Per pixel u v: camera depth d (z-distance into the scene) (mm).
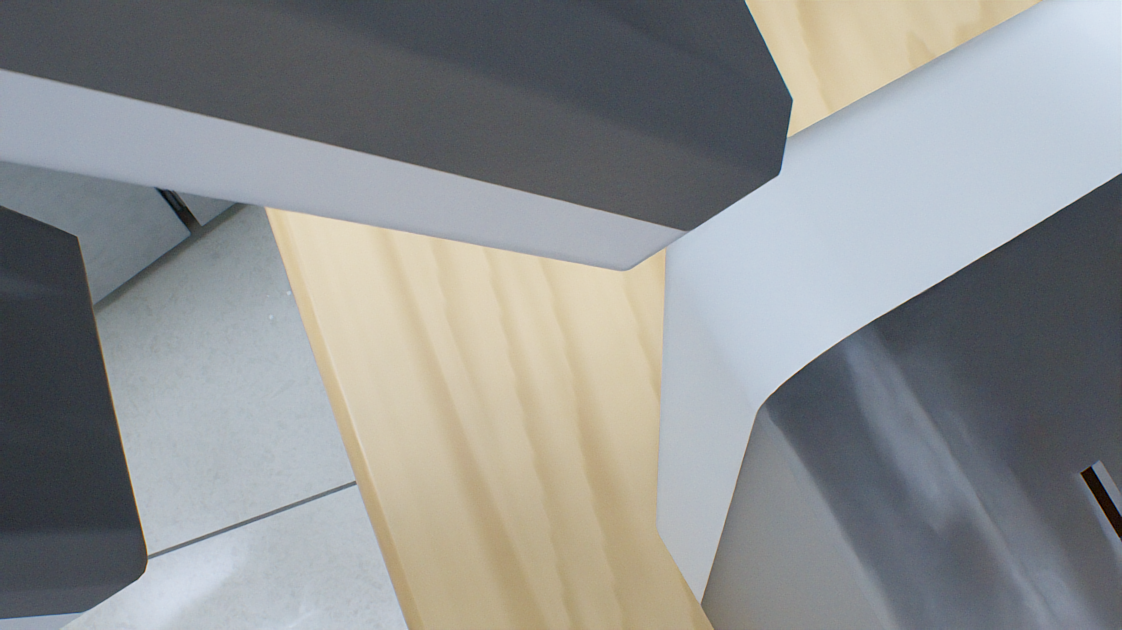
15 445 68
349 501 1136
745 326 99
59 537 67
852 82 231
